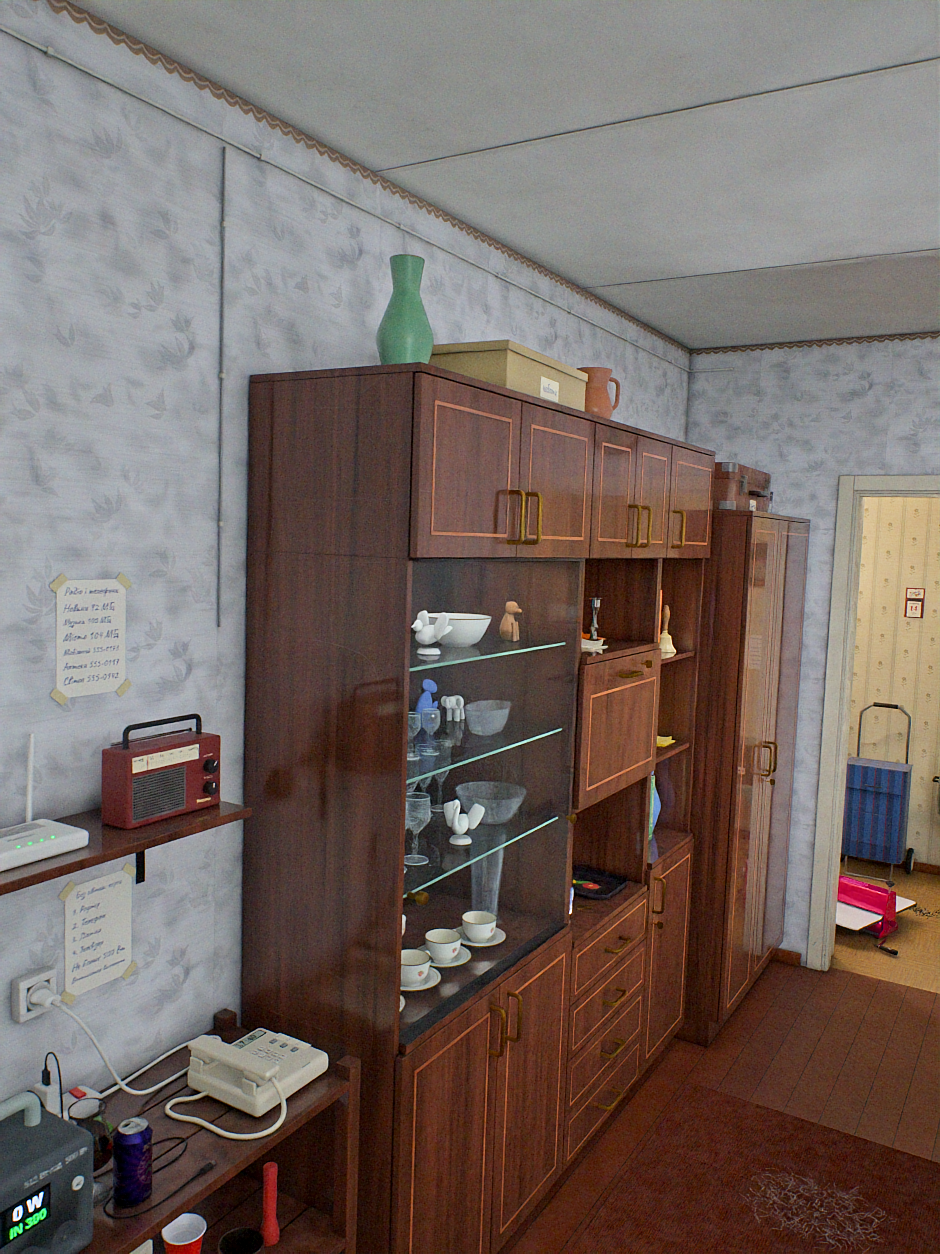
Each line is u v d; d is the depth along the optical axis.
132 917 1.910
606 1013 2.898
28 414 1.639
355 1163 1.962
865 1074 3.422
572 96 1.935
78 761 1.776
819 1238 2.592
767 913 4.000
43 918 1.738
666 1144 2.976
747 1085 3.326
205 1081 1.845
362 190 2.342
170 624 1.936
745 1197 2.746
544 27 1.678
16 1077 1.715
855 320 3.737
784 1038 3.654
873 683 5.694
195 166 1.903
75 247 1.691
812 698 4.207
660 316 3.780
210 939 2.096
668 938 3.343
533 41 1.726
